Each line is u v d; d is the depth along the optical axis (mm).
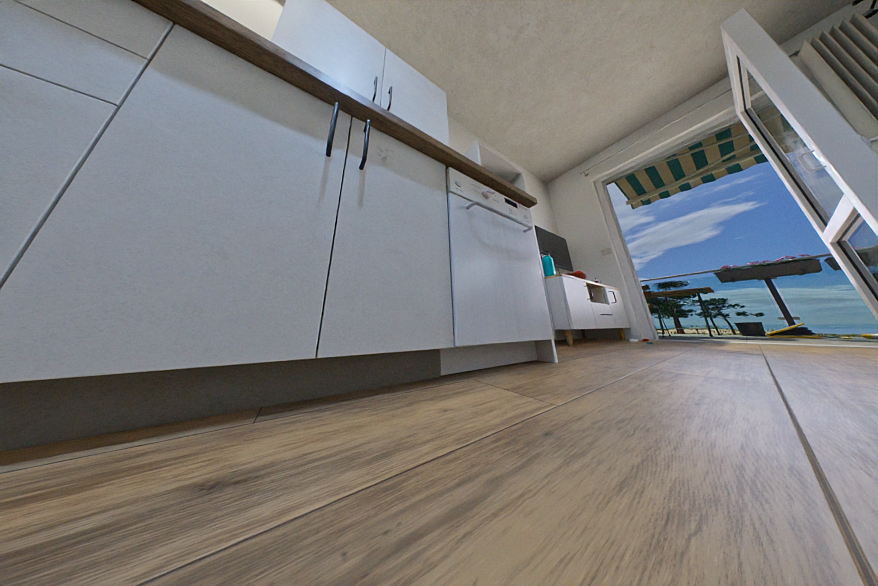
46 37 258
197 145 313
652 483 160
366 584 99
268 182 354
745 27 973
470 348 583
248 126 360
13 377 191
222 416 290
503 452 202
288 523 130
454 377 503
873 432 233
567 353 924
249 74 385
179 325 255
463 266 554
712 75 1521
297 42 755
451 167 657
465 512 137
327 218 393
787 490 153
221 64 363
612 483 161
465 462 187
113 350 225
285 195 363
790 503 141
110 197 252
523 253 746
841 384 417
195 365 254
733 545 115
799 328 1828
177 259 269
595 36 1311
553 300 1316
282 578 101
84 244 233
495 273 623
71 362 209
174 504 145
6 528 128
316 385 366
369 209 449
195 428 256
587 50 1377
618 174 2082
